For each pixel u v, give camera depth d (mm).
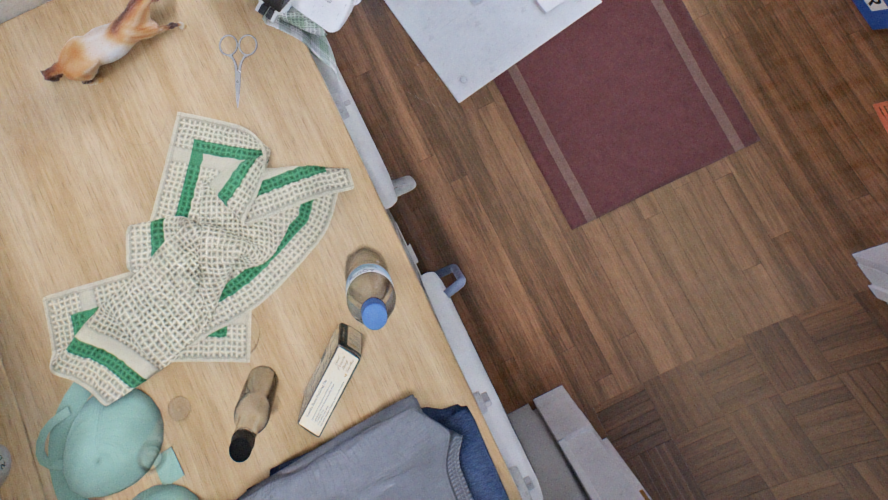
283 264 886
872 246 1767
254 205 881
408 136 1798
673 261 1763
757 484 1714
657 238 1769
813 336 1745
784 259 1763
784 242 1767
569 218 1767
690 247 1766
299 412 872
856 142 1792
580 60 1812
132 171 904
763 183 1782
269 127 909
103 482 822
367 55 1820
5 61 919
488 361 1739
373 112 1804
